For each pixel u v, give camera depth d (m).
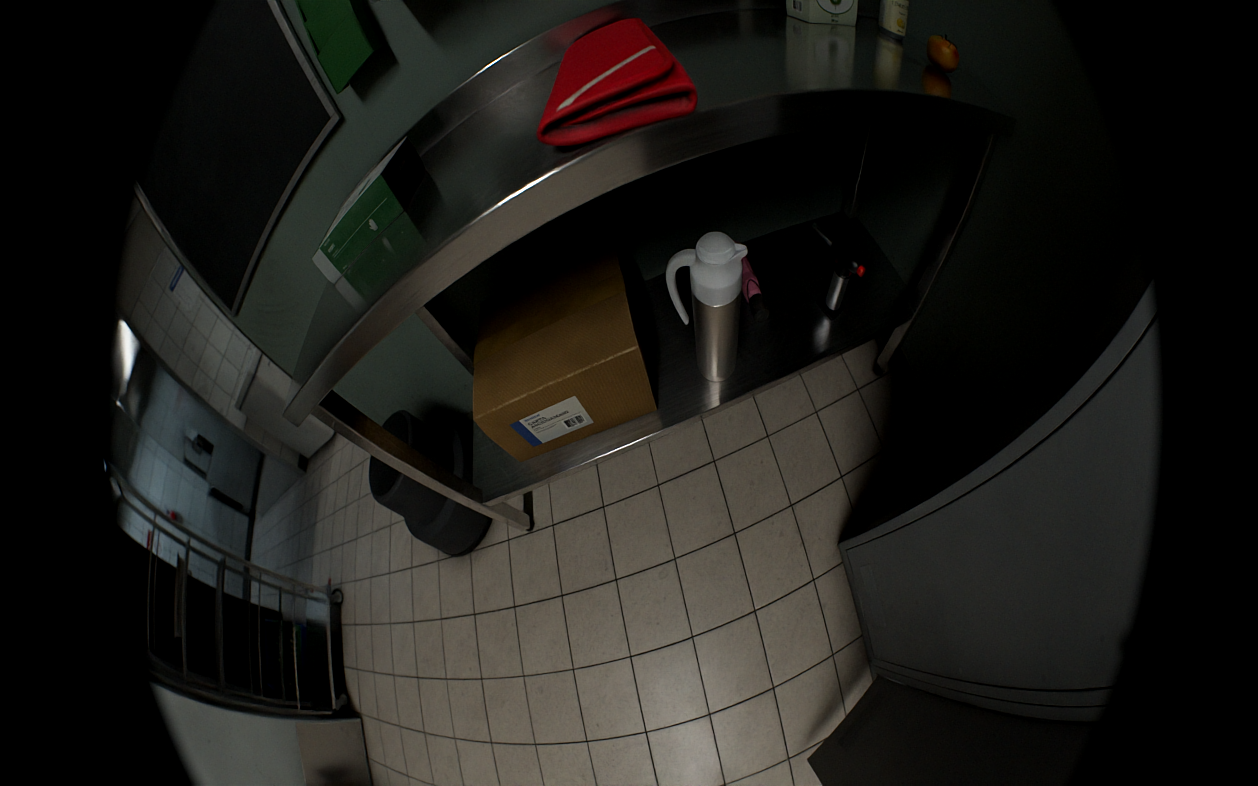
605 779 0.681
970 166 0.320
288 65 0.179
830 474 0.864
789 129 0.247
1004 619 0.175
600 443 0.765
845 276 0.629
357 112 0.358
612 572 0.929
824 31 0.310
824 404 0.949
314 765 0.457
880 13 0.289
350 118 0.356
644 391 0.684
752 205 0.842
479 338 0.698
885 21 0.289
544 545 1.012
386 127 0.416
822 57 0.254
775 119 0.239
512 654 0.889
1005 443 0.204
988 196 0.329
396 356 0.861
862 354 0.970
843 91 0.213
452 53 0.380
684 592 0.857
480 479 0.814
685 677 0.763
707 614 0.817
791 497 0.875
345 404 0.405
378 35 0.274
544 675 0.845
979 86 0.211
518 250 0.769
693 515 0.936
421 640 0.966
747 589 0.815
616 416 0.733
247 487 1.443
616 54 0.261
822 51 0.264
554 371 0.597
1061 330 0.199
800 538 0.824
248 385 0.956
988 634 0.203
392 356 0.854
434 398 1.068
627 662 0.815
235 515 1.594
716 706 0.709
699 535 0.909
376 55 0.303
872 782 0.297
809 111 0.232
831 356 0.705
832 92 0.215
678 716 0.722
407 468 0.549
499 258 0.766
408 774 0.730
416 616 1.010
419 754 0.769
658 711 0.740
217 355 0.825
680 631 0.817
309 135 0.311
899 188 0.630
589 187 0.260
